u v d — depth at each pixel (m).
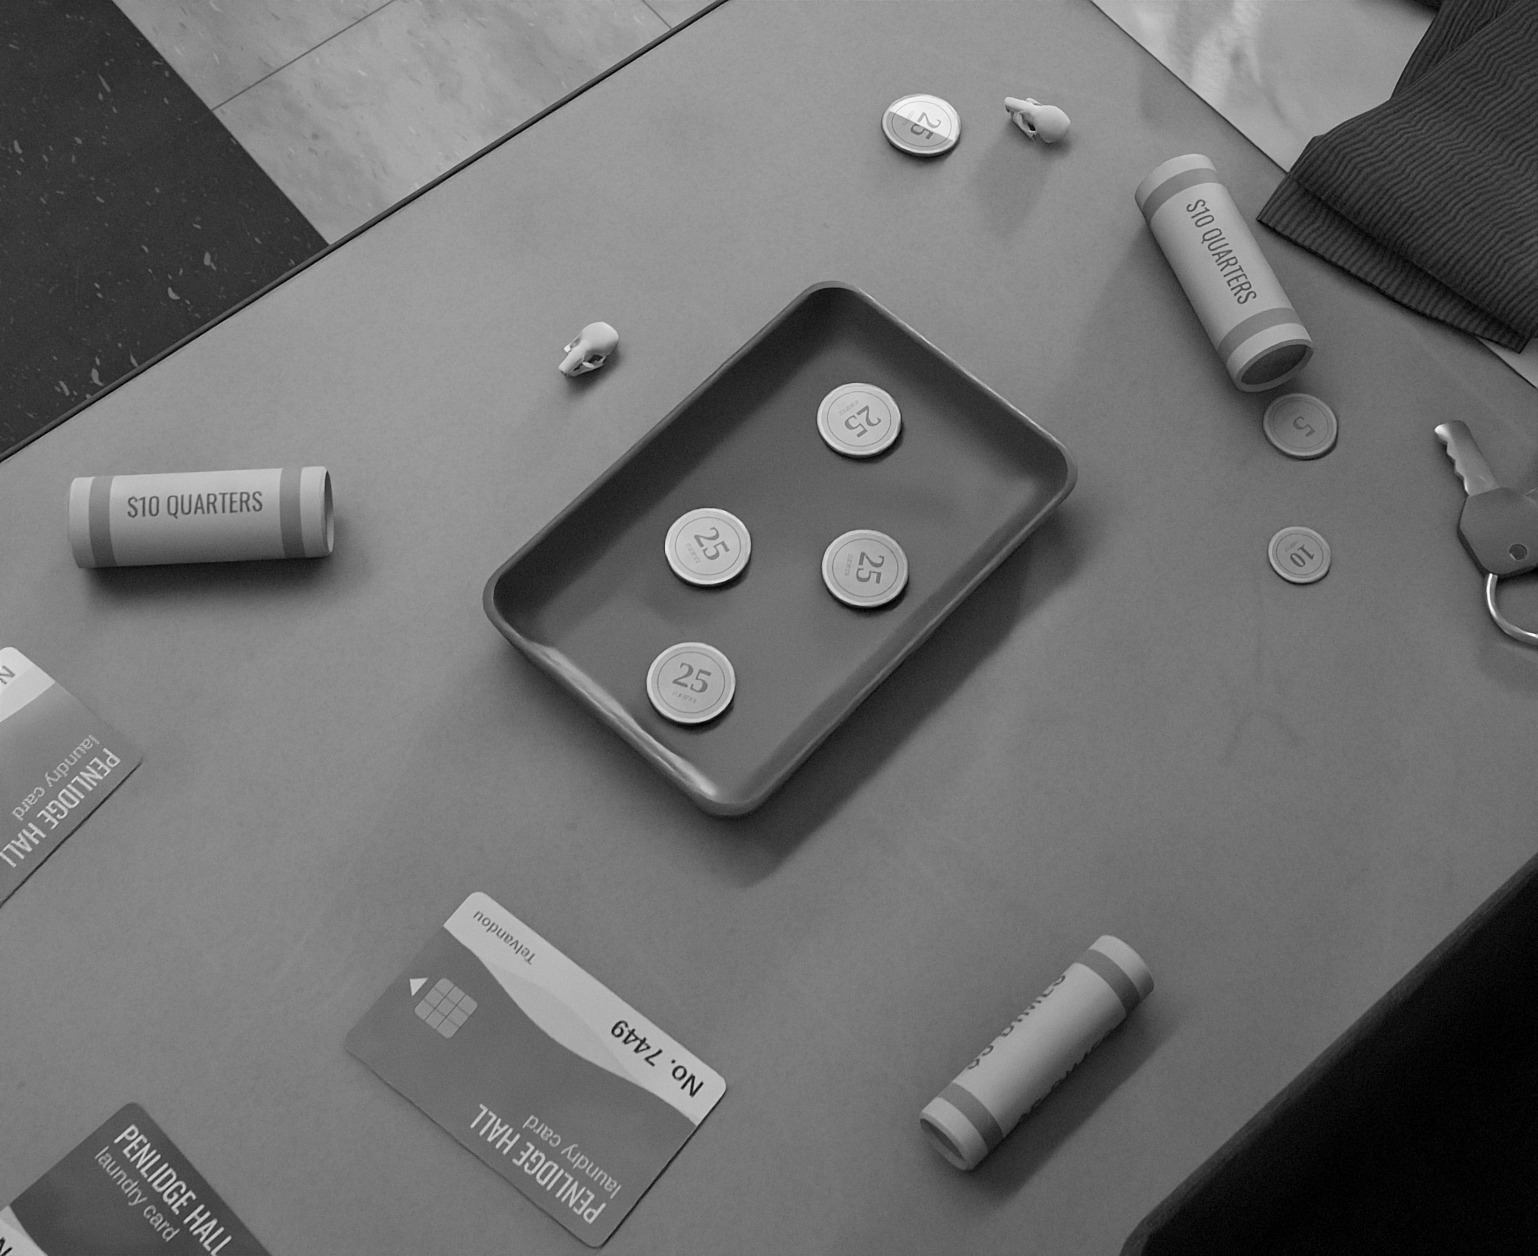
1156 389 0.824
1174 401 0.822
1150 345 0.831
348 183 1.994
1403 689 0.775
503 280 0.843
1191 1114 0.715
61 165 2.002
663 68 0.883
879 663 0.773
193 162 2.003
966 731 0.769
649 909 0.743
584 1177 0.706
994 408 0.802
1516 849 0.751
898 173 0.863
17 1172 0.708
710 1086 0.718
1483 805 0.757
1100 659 0.780
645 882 0.747
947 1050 0.723
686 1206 0.703
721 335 0.833
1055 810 0.757
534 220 0.854
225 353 0.831
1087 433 0.816
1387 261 0.841
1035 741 0.767
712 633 0.780
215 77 2.041
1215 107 0.874
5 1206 0.704
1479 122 0.856
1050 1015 0.709
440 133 2.016
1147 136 0.870
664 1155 0.709
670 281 0.843
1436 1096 0.710
